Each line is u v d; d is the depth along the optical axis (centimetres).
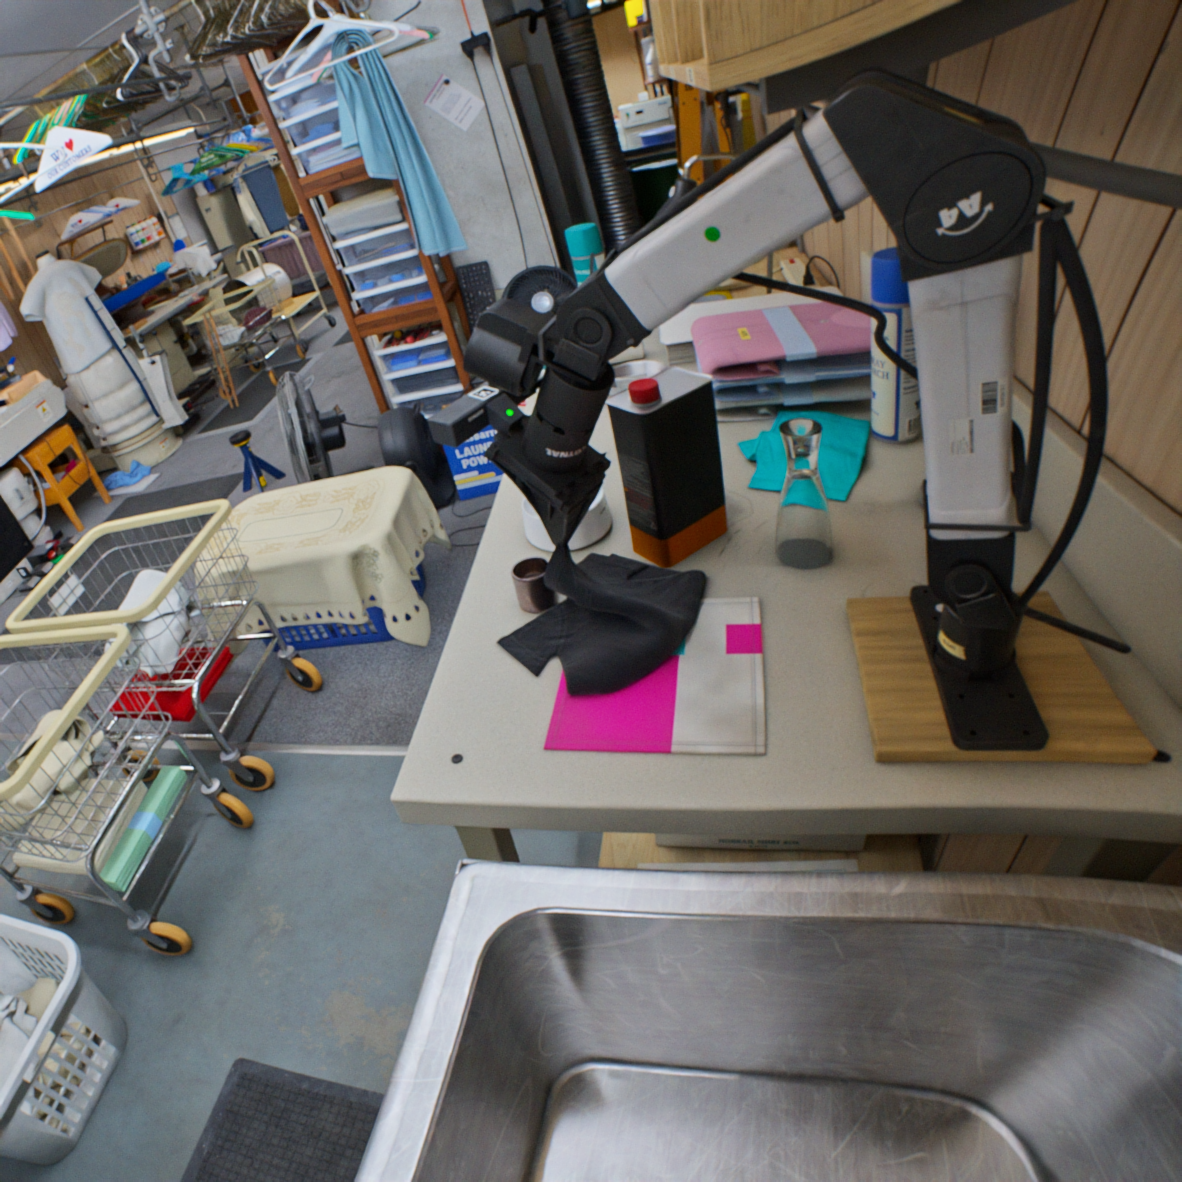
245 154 481.2
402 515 219.5
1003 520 40.6
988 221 30.7
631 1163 58.7
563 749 65.0
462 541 266.5
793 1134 54.7
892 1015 46.8
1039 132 58.1
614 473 97.4
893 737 50.1
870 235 108.5
